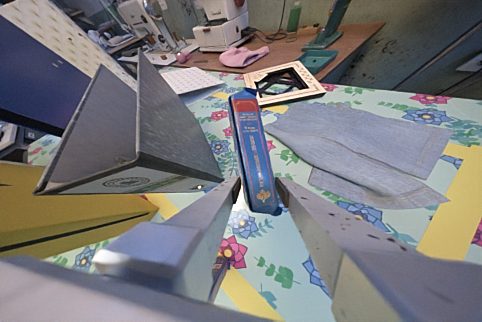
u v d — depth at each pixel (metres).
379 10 0.482
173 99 0.208
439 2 0.410
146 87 0.124
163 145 0.093
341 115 0.260
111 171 0.064
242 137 0.071
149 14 0.738
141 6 0.725
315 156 0.210
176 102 0.218
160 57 0.938
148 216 0.227
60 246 0.130
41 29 0.340
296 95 0.305
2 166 0.189
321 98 0.306
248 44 0.673
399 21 0.479
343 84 0.767
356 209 0.176
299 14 0.557
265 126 0.280
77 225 0.135
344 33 0.500
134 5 0.745
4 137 0.654
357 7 0.503
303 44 0.530
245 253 0.178
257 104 0.075
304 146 0.218
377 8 0.481
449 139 0.194
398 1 0.446
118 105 0.168
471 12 0.396
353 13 0.521
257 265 0.169
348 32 0.497
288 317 0.139
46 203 0.142
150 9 0.717
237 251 0.182
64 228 0.126
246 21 0.606
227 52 0.550
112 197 0.218
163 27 0.843
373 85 0.691
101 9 1.473
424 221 0.155
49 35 0.353
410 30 0.483
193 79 0.440
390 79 0.633
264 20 0.707
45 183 0.072
